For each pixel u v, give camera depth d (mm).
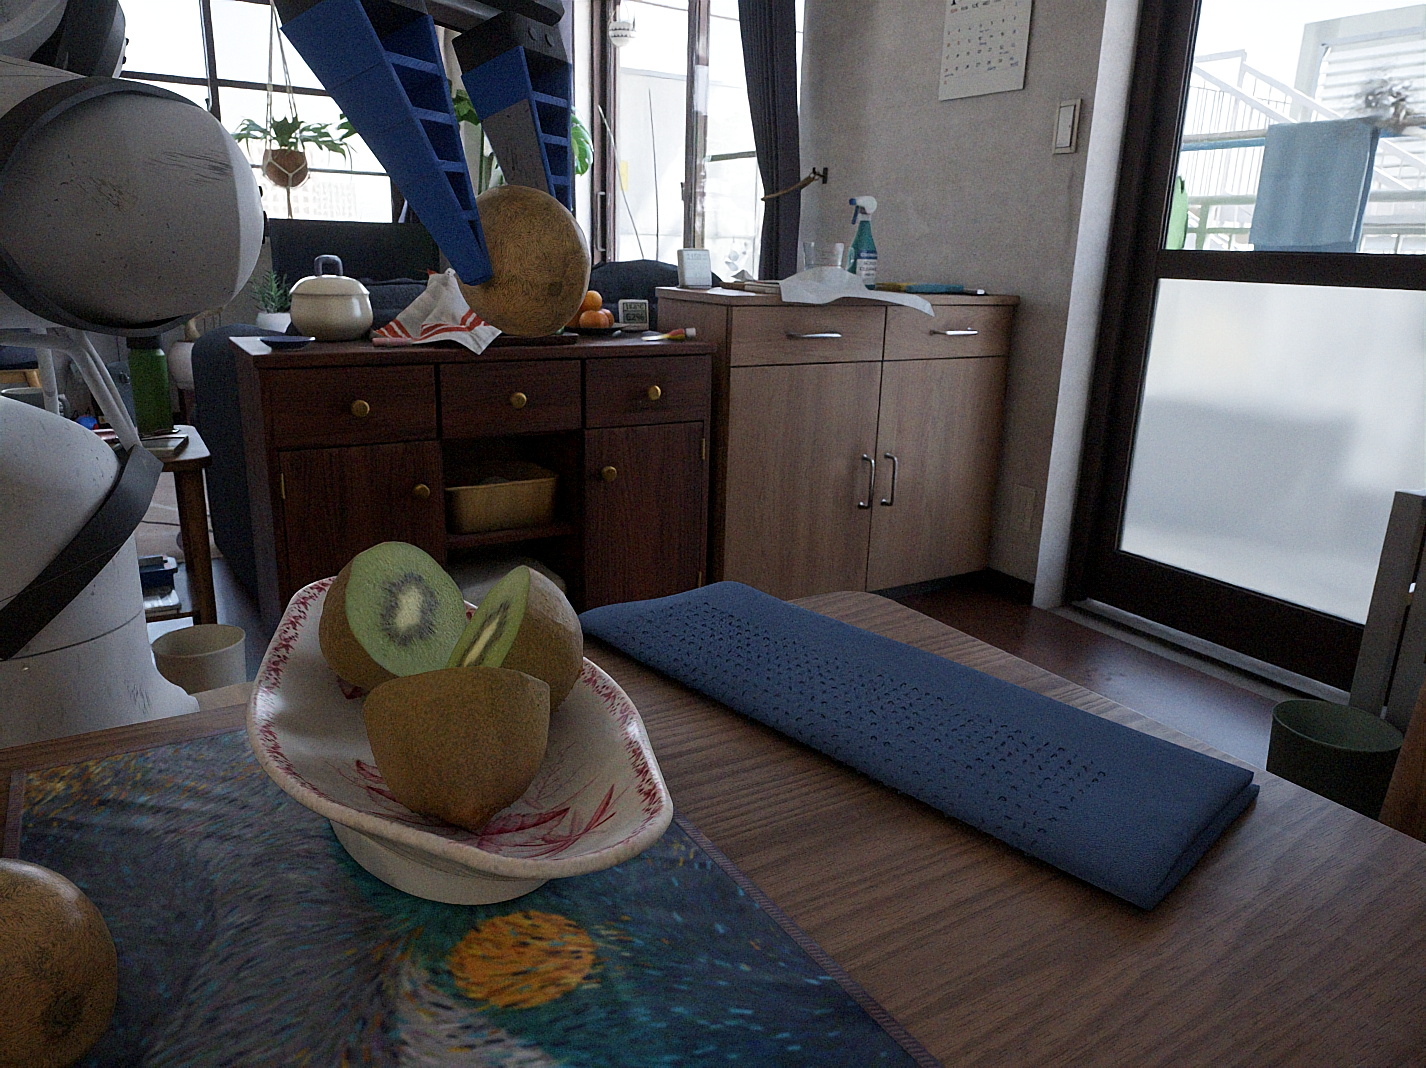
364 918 282
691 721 408
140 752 368
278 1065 232
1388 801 605
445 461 2225
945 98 2725
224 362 2302
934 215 2819
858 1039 244
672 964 268
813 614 502
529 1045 240
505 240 311
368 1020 246
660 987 260
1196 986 268
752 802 350
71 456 447
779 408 2267
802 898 299
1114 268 2490
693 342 2131
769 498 2315
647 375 2084
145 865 303
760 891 300
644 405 2097
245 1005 249
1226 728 2004
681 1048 240
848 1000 257
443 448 2215
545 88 373
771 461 2292
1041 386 2570
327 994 254
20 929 209
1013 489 2690
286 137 4550
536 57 356
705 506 2242
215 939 272
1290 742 1475
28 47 632
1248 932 290
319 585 408
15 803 333
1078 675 2237
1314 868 322
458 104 4242
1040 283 2535
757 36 3151
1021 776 354
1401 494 1476
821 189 3229
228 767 360
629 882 302
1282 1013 259
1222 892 308
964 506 2662
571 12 4344
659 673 453
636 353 2052
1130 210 2434
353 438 1804
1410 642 1489
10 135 391
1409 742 599
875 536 2520
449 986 258
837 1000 257
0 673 436
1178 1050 246
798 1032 246
